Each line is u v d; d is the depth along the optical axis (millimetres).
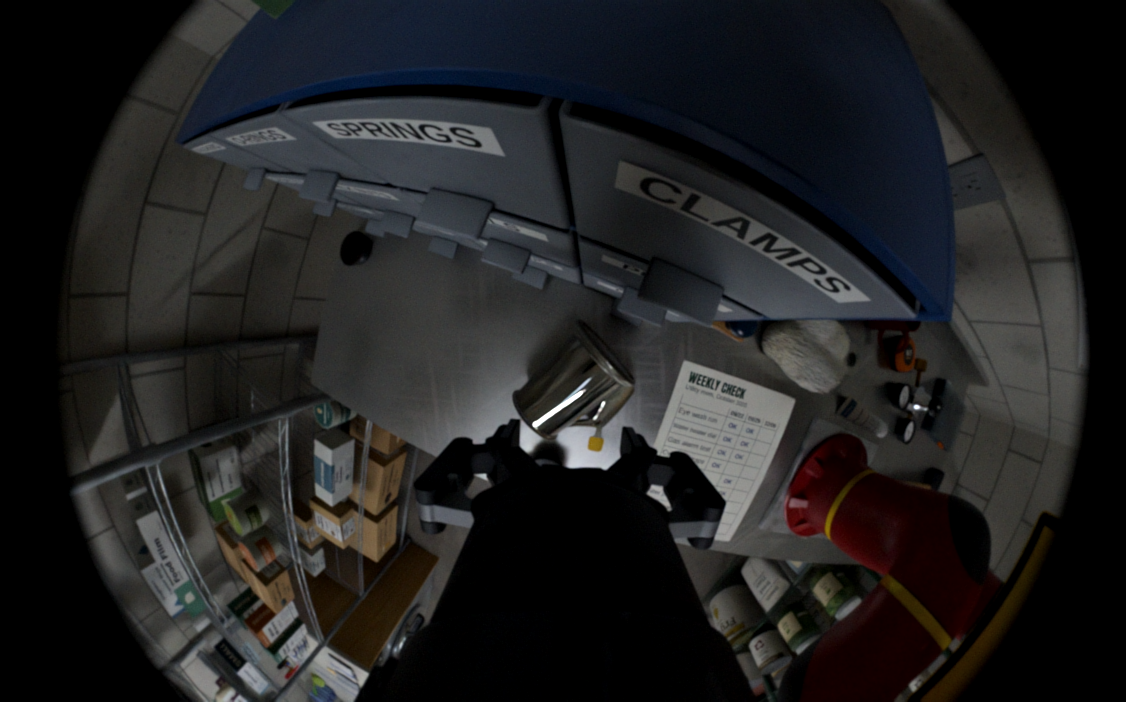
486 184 127
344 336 440
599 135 64
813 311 113
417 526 1483
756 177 146
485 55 50
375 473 1086
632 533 67
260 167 158
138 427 197
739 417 411
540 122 66
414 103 64
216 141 81
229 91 53
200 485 363
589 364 324
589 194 104
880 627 99
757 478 418
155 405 265
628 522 71
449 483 123
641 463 142
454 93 156
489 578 52
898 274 53
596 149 71
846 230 55
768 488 421
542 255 276
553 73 50
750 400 407
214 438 275
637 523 72
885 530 206
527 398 353
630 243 146
